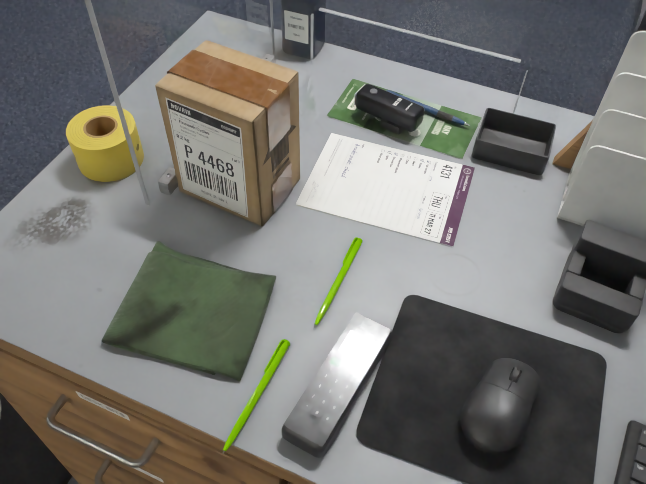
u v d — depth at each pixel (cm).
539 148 90.1
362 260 77.5
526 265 77.4
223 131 70.2
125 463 70.0
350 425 64.3
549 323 72.3
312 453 61.3
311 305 73.2
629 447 61.9
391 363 68.3
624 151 74.5
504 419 60.7
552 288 75.4
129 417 70.0
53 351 68.9
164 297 71.8
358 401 65.9
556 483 60.6
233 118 68.0
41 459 164.7
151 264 73.6
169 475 82.7
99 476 89.7
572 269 71.9
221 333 69.2
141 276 72.9
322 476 61.0
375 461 62.0
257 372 67.8
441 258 77.9
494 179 86.6
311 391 63.7
